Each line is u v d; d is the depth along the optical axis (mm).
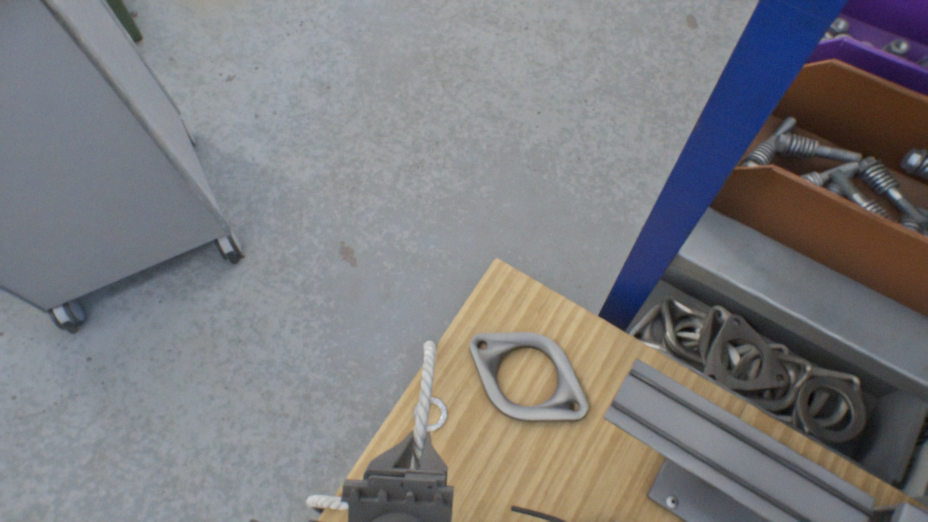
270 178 1795
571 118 1861
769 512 544
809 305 564
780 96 382
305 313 1652
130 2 2016
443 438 652
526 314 699
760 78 380
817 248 564
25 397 1581
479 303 704
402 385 1583
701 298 1035
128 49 1464
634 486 635
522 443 650
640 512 627
